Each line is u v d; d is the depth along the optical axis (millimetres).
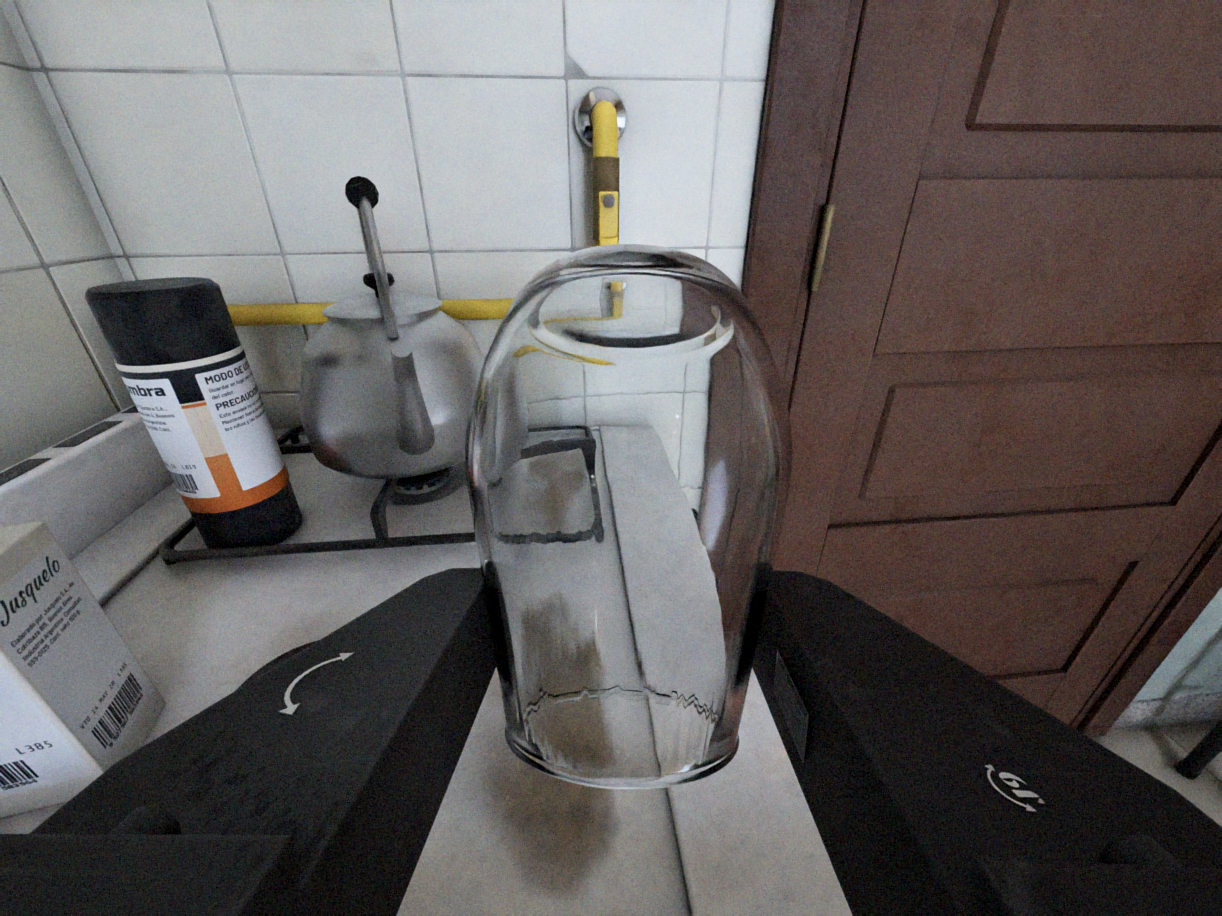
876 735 65
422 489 456
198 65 433
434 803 80
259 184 479
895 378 663
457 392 392
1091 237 587
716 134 498
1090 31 492
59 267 440
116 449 416
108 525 406
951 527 787
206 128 455
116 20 415
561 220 521
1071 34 492
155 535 397
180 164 465
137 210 479
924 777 59
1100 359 681
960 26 485
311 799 57
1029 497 789
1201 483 796
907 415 684
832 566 801
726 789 225
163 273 507
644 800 227
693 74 472
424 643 87
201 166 468
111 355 487
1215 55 514
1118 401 709
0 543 198
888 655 82
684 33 457
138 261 500
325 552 386
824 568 802
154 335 300
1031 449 734
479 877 201
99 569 361
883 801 58
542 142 486
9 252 401
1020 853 50
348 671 79
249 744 65
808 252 560
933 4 465
